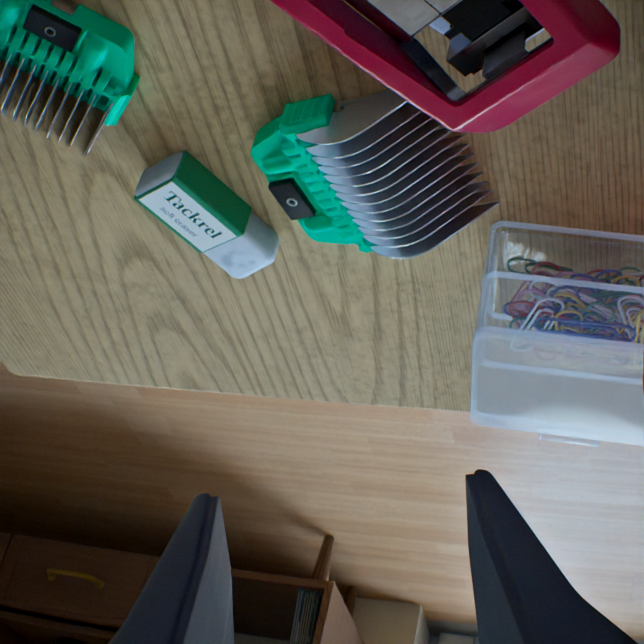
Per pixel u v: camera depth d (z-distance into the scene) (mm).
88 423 2218
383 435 1979
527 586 100
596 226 318
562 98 281
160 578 108
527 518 2133
